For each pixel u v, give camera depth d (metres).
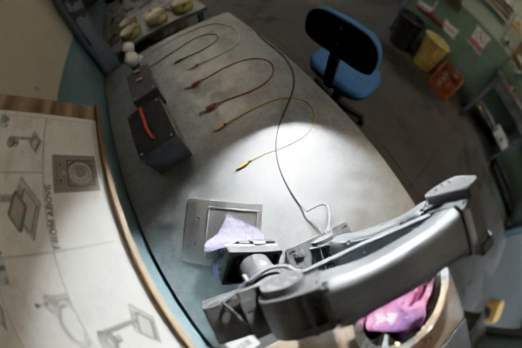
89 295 0.116
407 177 1.353
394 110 1.579
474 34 0.968
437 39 1.351
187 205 0.543
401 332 0.273
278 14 2.147
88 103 0.552
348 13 2.212
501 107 1.059
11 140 0.106
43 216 0.119
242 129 0.622
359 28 0.644
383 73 1.751
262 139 0.608
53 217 0.130
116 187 0.534
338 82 1.072
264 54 0.745
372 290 0.136
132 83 0.603
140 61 0.771
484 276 0.890
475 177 0.122
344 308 0.136
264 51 0.752
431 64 1.627
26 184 0.113
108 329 0.105
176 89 0.696
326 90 1.504
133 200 0.549
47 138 0.164
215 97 0.671
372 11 2.305
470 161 1.368
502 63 0.775
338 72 1.093
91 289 0.122
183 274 0.473
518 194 1.004
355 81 1.062
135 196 0.554
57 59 0.368
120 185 0.566
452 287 0.386
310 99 0.657
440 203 0.178
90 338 0.082
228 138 0.612
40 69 0.270
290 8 2.215
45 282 0.082
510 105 0.774
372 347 0.312
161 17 0.876
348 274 0.152
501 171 1.191
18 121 0.122
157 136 0.477
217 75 0.710
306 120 0.627
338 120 0.626
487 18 0.639
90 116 0.253
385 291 0.132
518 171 0.980
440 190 0.186
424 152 1.423
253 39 0.786
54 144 0.171
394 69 1.783
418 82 1.727
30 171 0.124
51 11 0.295
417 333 0.303
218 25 0.846
